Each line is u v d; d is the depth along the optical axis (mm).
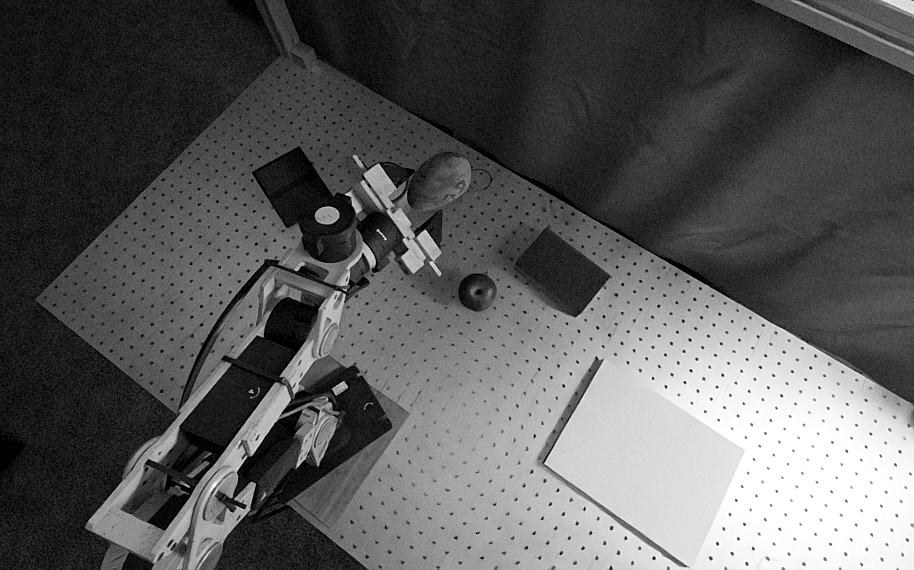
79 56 1955
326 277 523
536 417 814
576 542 752
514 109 807
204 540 431
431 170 657
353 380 821
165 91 1900
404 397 823
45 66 1937
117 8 2040
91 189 1755
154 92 1899
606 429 797
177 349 848
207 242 915
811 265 697
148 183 1765
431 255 663
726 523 762
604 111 695
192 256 906
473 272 899
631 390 818
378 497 772
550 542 752
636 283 894
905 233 563
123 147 1815
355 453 774
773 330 866
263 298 510
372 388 817
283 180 944
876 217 572
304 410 625
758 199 657
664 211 795
